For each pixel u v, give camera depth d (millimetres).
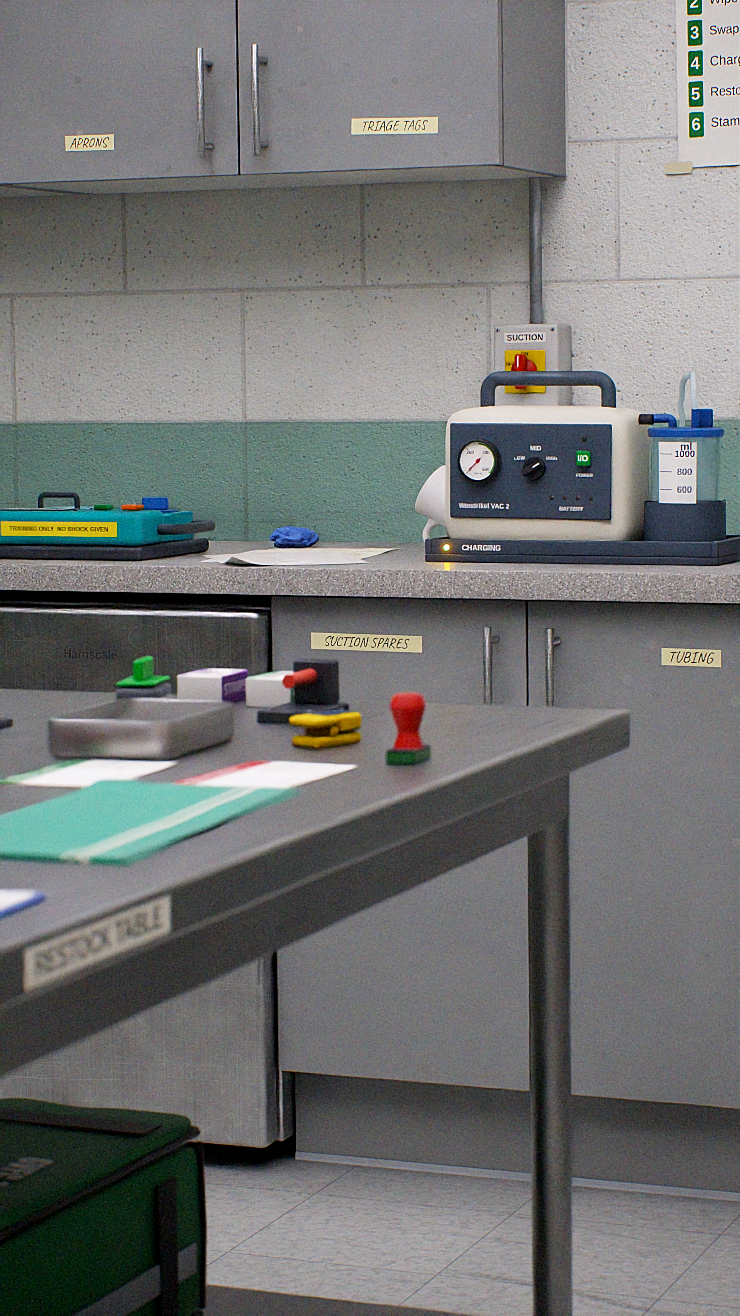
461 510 4417
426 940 4355
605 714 2896
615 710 2929
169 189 4982
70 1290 2751
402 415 4932
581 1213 4229
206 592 4391
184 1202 2960
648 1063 4245
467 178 4789
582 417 4346
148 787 2402
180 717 2753
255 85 4569
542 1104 2927
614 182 4761
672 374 4753
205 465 5074
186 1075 4479
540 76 4644
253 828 2203
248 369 5027
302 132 4593
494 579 4221
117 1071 4522
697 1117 4293
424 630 4311
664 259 4741
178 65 4661
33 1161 2800
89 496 5162
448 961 4345
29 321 5174
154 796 2357
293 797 2360
